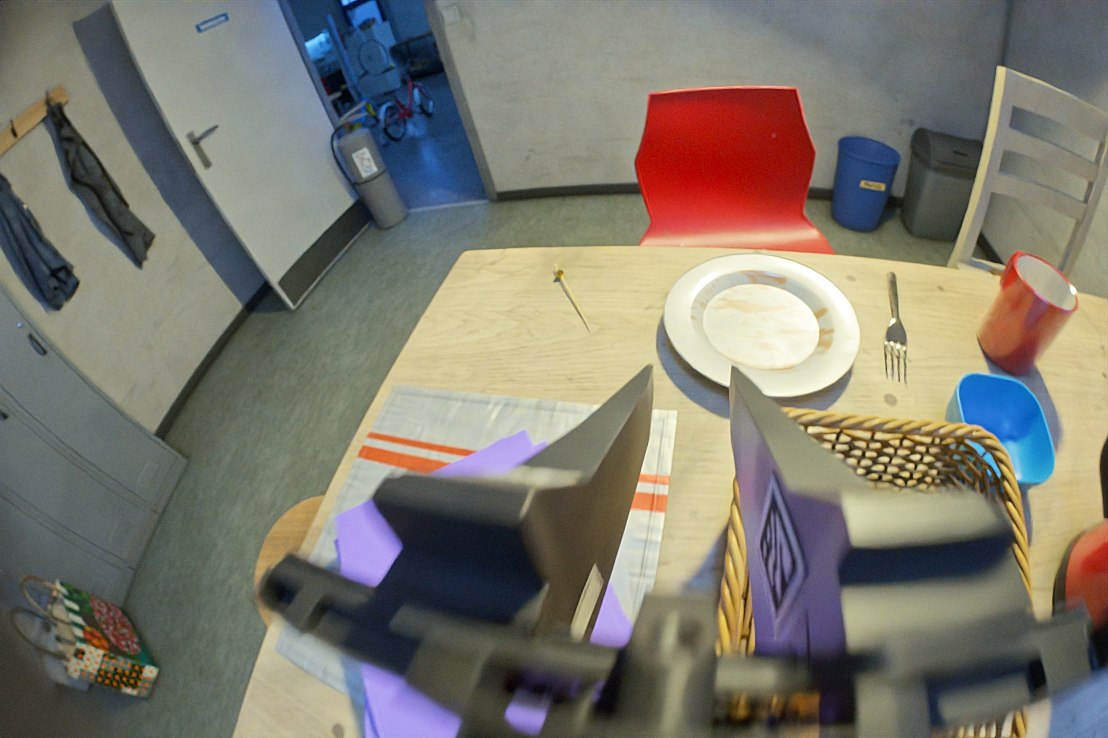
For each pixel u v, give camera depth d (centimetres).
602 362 39.1
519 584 6.1
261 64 145.7
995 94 48.3
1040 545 18.2
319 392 155.6
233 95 137.6
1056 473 20.7
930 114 124.2
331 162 208.0
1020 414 23.2
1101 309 27.6
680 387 35.6
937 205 132.8
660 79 156.0
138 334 146.3
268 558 63.2
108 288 126.8
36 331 74.9
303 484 127.6
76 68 74.6
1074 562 14.3
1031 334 23.9
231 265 199.3
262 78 149.3
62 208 93.8
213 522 122.7
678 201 92.6
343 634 6.5
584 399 36.8
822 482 6.4
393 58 649.4
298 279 201.5
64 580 75.0
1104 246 59.7
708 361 34.7
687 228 95.3
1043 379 26.1
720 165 86.6
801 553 5.7
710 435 32.2
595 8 136.5
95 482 98.6
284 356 177.5
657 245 94.9
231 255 198.3
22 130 59.0
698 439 32.2
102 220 111.9
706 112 78.7
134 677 71.9
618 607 23.6
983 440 18.8
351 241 235.2
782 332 36.6
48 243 84.7
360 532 28.0
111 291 128.7
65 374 87.6
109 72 93.7
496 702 5.4
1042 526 18.9
